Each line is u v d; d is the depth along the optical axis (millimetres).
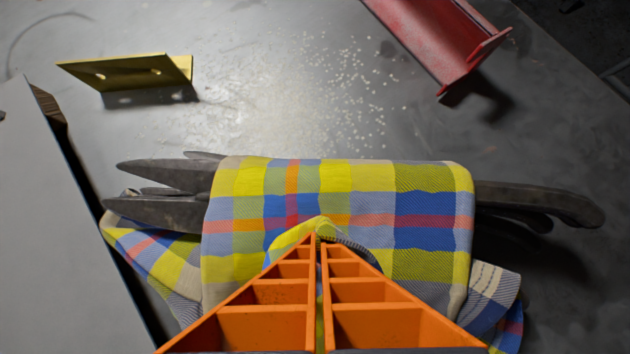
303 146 213
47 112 210
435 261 130
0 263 174
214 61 237
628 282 179
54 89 235
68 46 247
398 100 221
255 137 216
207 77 233
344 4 250
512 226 180
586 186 198
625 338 171
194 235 159
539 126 211
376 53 235
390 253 133
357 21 244
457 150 208
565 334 172
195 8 254
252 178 137
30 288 169
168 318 182
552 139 208
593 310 176
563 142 207
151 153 215
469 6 177
